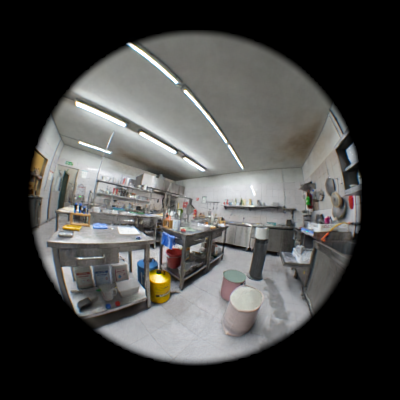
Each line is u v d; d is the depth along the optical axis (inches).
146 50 17.81
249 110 50.64
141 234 36.22
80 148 92.34
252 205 133.19
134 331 15.59
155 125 73.73
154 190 202.43
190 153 119.20
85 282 20.35
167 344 13.90
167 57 23.40
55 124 38.24
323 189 51.31
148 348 11.06
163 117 65.22
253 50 15.93
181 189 220.37
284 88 27.86
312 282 21.97
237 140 84.56
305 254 41.32
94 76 21.69
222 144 94.65
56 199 84.94
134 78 31.74
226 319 22.66
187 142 97.67
